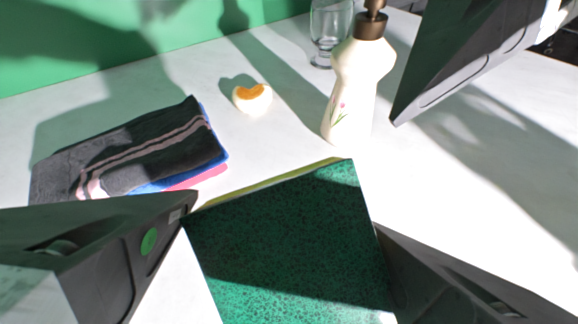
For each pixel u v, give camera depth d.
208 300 0.195
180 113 0.294
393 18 0.576
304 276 0.078
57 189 0.226
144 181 0.222
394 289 0.078
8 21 0.374
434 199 0.244
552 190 0.243
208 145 0.243
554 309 0.054
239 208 0.075
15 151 0.335
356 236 0.077
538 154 0.274
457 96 0.356
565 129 0.298
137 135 0.272
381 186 0.258
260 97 0.348
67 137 0.348
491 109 0.332
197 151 0.240
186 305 0.194
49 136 0.353
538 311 0.051
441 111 0.335
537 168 0.261
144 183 0.225
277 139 0.318
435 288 0.060
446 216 0.231
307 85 0.401
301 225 0.076
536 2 0.070
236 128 0.338
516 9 0.071
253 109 0.350
